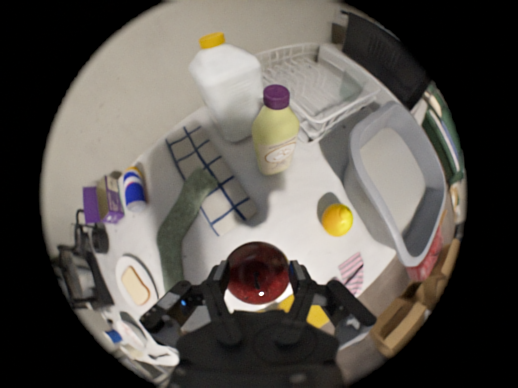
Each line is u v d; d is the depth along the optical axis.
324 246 0.337
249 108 0.311
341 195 0.357
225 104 0.270
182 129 0.424
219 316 0.069
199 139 0.411
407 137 0.288
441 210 0.167
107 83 0.183
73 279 0.221
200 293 0.100
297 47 0.428
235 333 0.055
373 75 0.329
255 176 0.387
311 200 0.362
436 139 0.792
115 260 0.375
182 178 0.392
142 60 0.211
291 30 0.329
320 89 0.435
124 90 0.250
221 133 0.423
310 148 0.390
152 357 0.265
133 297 0.324
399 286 0.815
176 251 0.357
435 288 0.364
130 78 0.233
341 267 0.318
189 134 0.420
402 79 0.208
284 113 0.196
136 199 0.348
